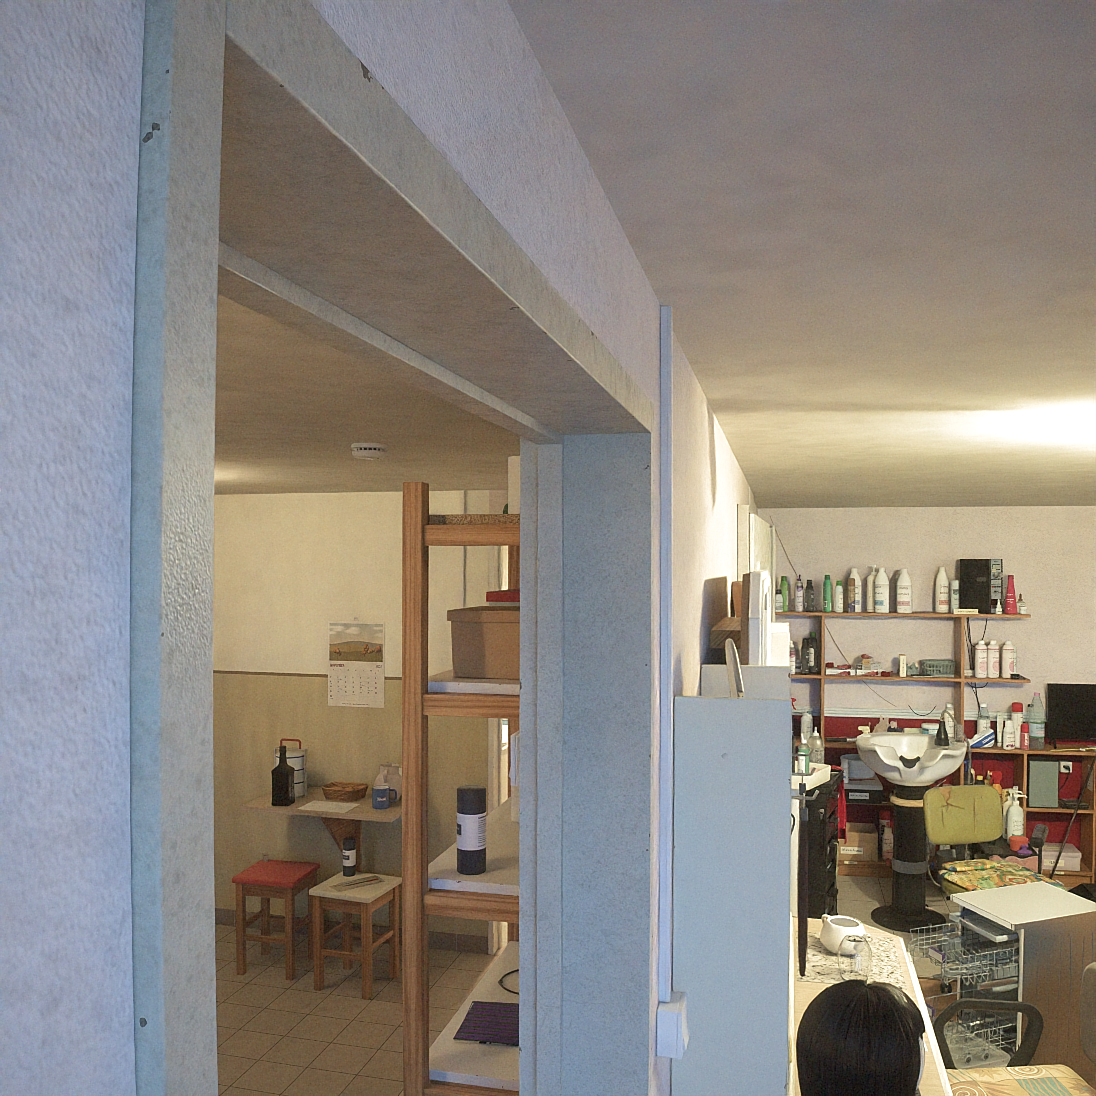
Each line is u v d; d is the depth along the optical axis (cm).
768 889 140.6
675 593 147.5
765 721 141.1
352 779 482.0
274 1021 390.9
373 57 39.6
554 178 71.1
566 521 117.9
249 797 495.0
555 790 116.5
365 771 480.4
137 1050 24.8
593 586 117.0
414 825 184.5
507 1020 207.9
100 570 23.8
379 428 252.7
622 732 116.0
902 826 500.5
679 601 153.0
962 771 563.2
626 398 97.8
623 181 87.9
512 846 209.8
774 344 154.0
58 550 22.4
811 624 610.5
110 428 24.2
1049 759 556.9
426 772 187.1
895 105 72.2
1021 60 64.9
